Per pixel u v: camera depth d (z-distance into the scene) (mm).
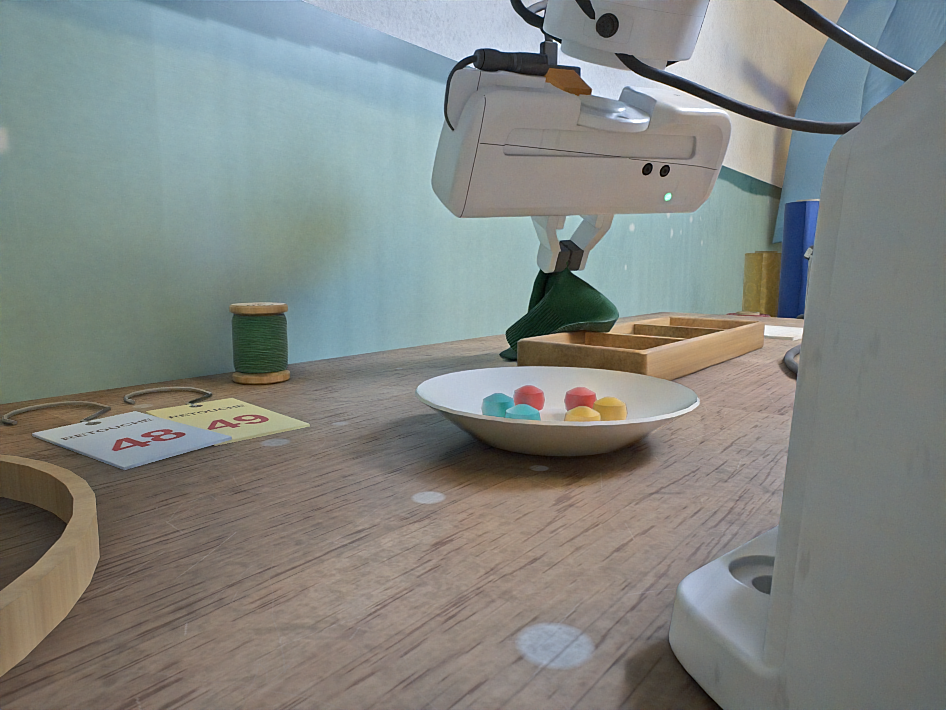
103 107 332
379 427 263
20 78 303
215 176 383
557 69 428
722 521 168
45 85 311
